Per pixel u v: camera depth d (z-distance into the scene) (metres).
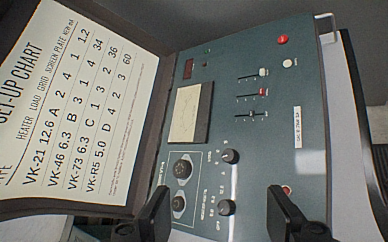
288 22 0.391
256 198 0.310
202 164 0.385
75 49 0.414
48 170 0.346
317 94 0.315
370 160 0.341
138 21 0.750
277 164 0.311
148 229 0.095
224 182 0.348
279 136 0.325
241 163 0.343
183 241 0.483
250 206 0.311
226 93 0.413
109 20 0.467
